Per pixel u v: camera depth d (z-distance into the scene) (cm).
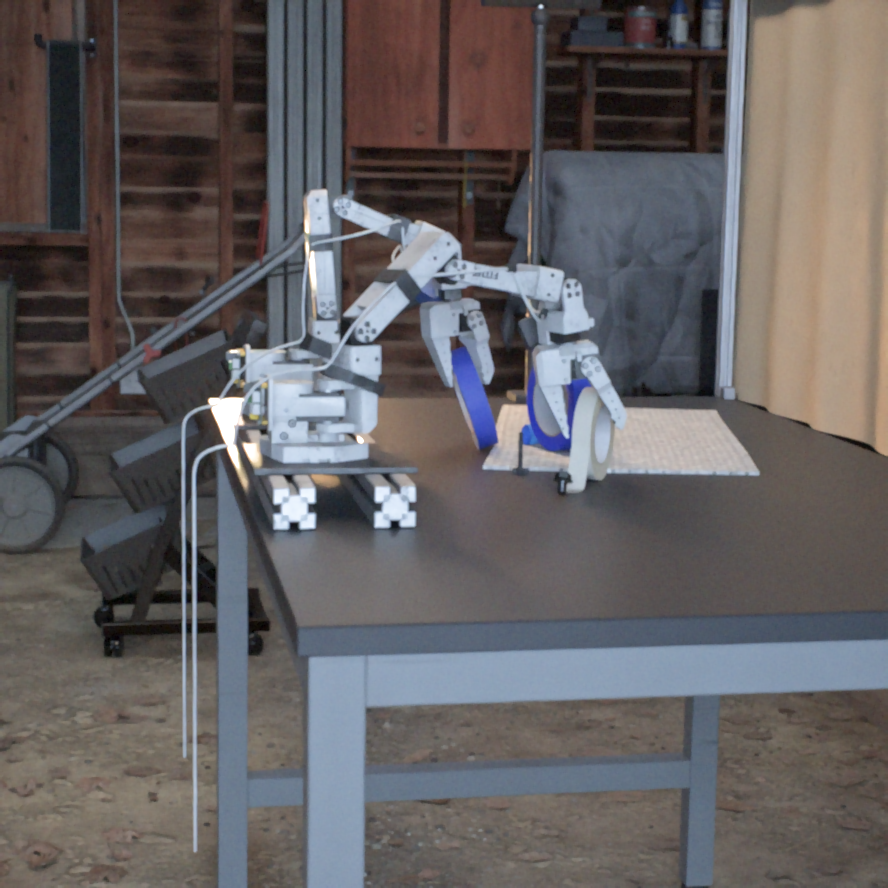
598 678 138.0
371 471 174.9
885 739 360.3
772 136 258.9
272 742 352.4
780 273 252.6
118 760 339.9
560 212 565.9
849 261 231.1
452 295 211.2
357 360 179.6
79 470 600.0
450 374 212.6
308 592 143.1
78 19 580.8
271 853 295.4
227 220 598.8
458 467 204.4
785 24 253.0
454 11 579.7
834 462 212.6
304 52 604.7
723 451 217.0
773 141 258.5
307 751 135.5
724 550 161.8
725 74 630.9
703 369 555.5
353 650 133.2
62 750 344.8
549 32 618.1
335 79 584.0
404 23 577.5
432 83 581.9
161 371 428.4
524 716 371.1
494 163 596.6
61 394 607.2
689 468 204.0
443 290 211.0
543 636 135.7
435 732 360.6
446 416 246.5
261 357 208.0
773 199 258.6
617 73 624.1
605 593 144.5
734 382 271.8
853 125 229.3
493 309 628.9
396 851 297.7
